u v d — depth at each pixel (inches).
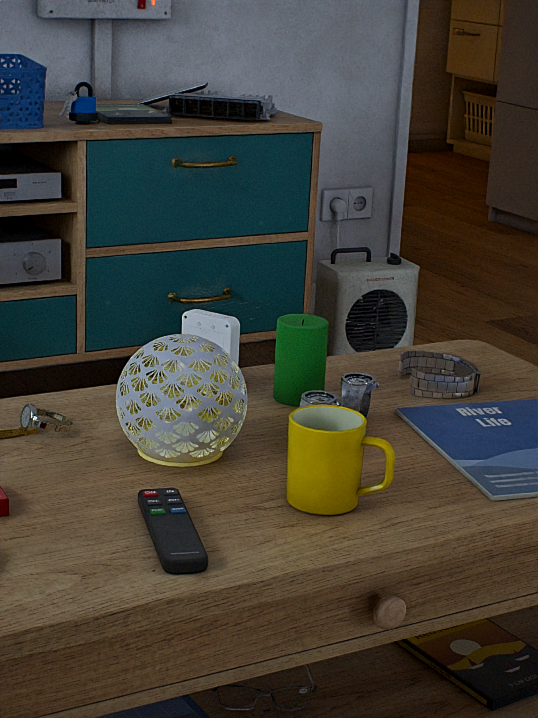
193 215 107.80
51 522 52.95
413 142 251.91
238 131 107.24
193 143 105.87
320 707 62.56
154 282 107.89
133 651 49.53
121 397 58.59
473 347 78.08
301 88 128.32
